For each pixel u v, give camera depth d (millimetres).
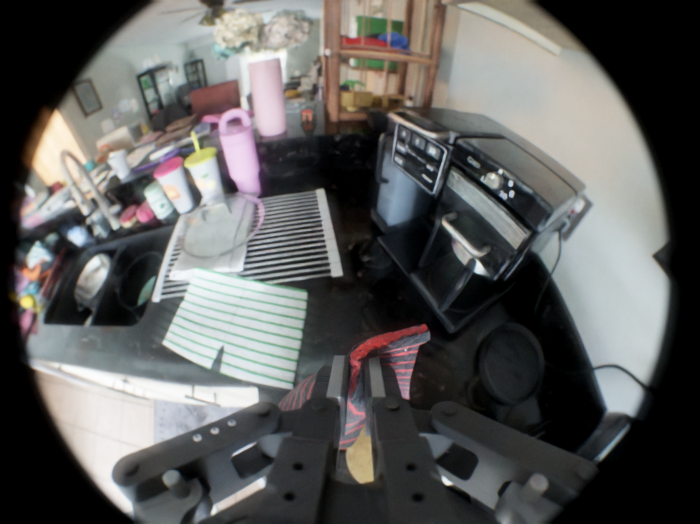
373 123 650
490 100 473
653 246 149
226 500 709
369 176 770
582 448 129
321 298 485
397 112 312
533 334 422
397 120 292
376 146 722
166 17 1412
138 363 359
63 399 775
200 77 4438
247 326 435
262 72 472
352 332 442
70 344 339
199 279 478
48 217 499
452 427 53
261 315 451
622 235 206
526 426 297
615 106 153
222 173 700
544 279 415
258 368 386
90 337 367
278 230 603
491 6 163
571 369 310
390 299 486
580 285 319
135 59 2051
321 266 534
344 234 596
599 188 239
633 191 170
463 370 389
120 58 1713
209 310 451
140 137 2925
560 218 239
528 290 473
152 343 394
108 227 620
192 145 633
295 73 5323
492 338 412
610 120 172
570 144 278
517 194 207
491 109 485
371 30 706
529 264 383
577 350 301
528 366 363
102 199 533
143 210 628
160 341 400
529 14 137
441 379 381
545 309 412
